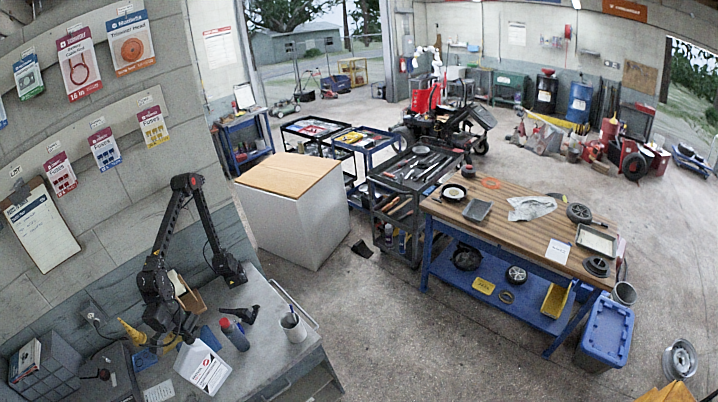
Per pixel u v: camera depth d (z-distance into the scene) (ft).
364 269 7.615
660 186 8.653
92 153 2.099
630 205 8.045
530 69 17.841
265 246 8.483
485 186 5.594
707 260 4.318
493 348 5.016
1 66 0.844
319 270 7.722
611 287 2.864
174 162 2.926
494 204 5.032
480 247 4.765
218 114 12.830
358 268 7.669
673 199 7.612
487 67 20.486
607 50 12.502
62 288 1.972
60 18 1.268
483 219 4.699
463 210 4.837
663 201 7.702
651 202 7.866
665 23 7.909
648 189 8.665
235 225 3.864
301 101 26.331
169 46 2.395
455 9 19.721
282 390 2.631
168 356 2.589
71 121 1.800
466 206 4.928
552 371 4.128
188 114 2.875
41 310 1.687
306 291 7.085
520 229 4.329
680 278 4.480
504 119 17.476
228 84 12.646
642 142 12.857
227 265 3.340
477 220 4.567
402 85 22.726
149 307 1.722
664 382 2.489
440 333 5.614
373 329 5.937
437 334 5.604
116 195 2.446
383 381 4.793
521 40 17.185
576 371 3.906
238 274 3.622
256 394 2.488
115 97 2.133
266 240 8.212
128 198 2.576
